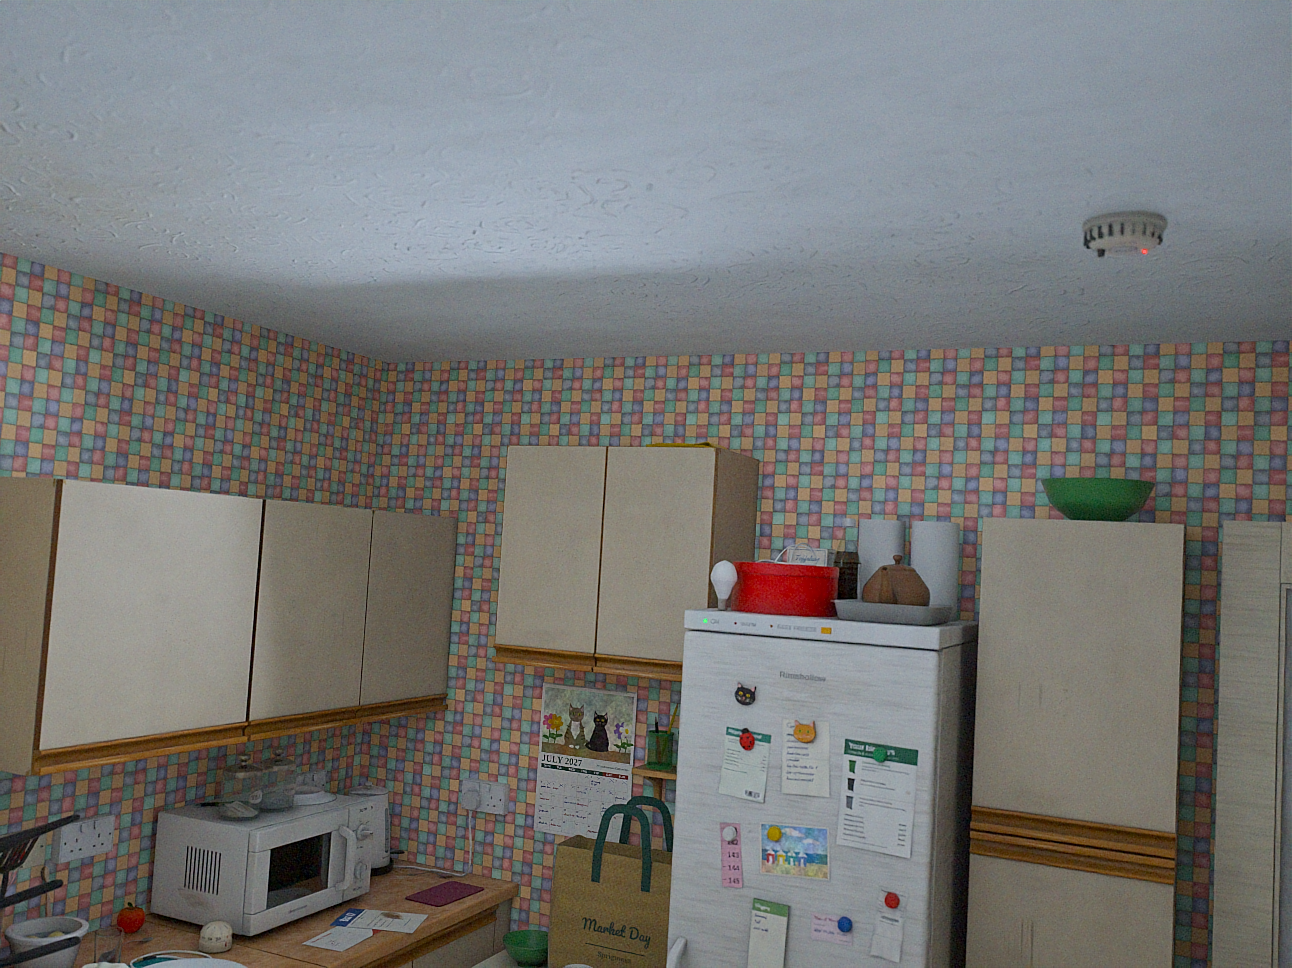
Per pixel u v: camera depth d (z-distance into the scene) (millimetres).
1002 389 2862
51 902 2617
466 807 3354
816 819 2346
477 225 2055
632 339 3041
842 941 2302
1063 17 1177
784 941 2342
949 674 2389
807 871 2343
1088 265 2087
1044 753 2425
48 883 2309
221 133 1659
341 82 1450
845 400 3028
